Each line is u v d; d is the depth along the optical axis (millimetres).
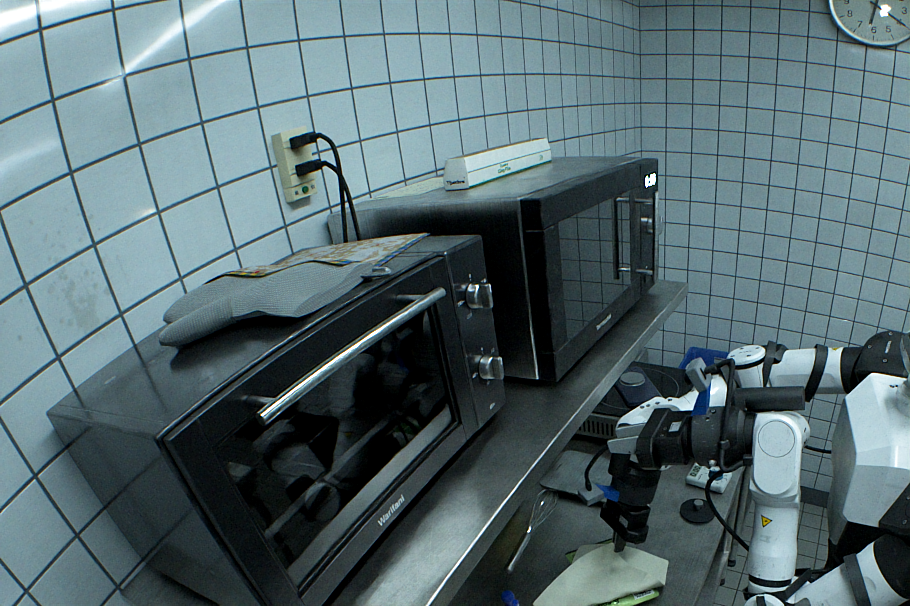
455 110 840
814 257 1811
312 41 494
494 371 663
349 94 610
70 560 467
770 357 986
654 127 1632
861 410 767
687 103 1528
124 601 556
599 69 1246
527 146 786
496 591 1205
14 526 383
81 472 437
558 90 1117
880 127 1364
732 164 1654
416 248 546
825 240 1746
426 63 712
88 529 485
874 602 667
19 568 397
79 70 237
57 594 454
